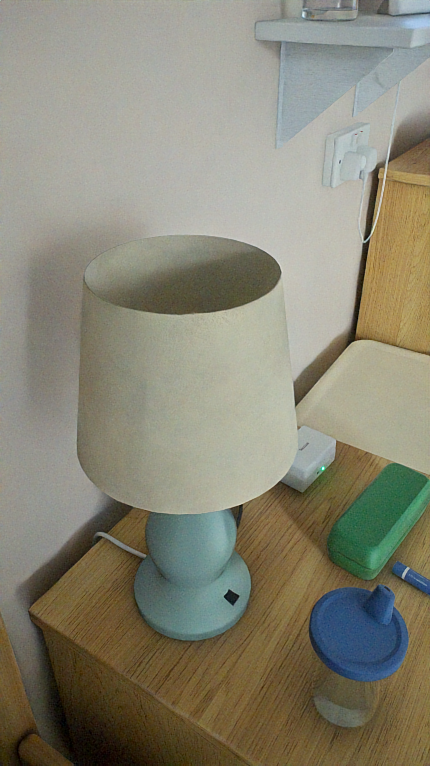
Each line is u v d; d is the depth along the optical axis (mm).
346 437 1080
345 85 800
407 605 655
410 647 614
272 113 849
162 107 648
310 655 606
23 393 603
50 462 671
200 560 580
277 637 623
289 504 780
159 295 559
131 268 525
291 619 640
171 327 402
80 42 530
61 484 700
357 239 1328
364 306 1423
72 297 620
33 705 794
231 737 541
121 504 827
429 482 742
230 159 793
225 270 538
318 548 720
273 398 463
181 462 447
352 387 1211
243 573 670
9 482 625
